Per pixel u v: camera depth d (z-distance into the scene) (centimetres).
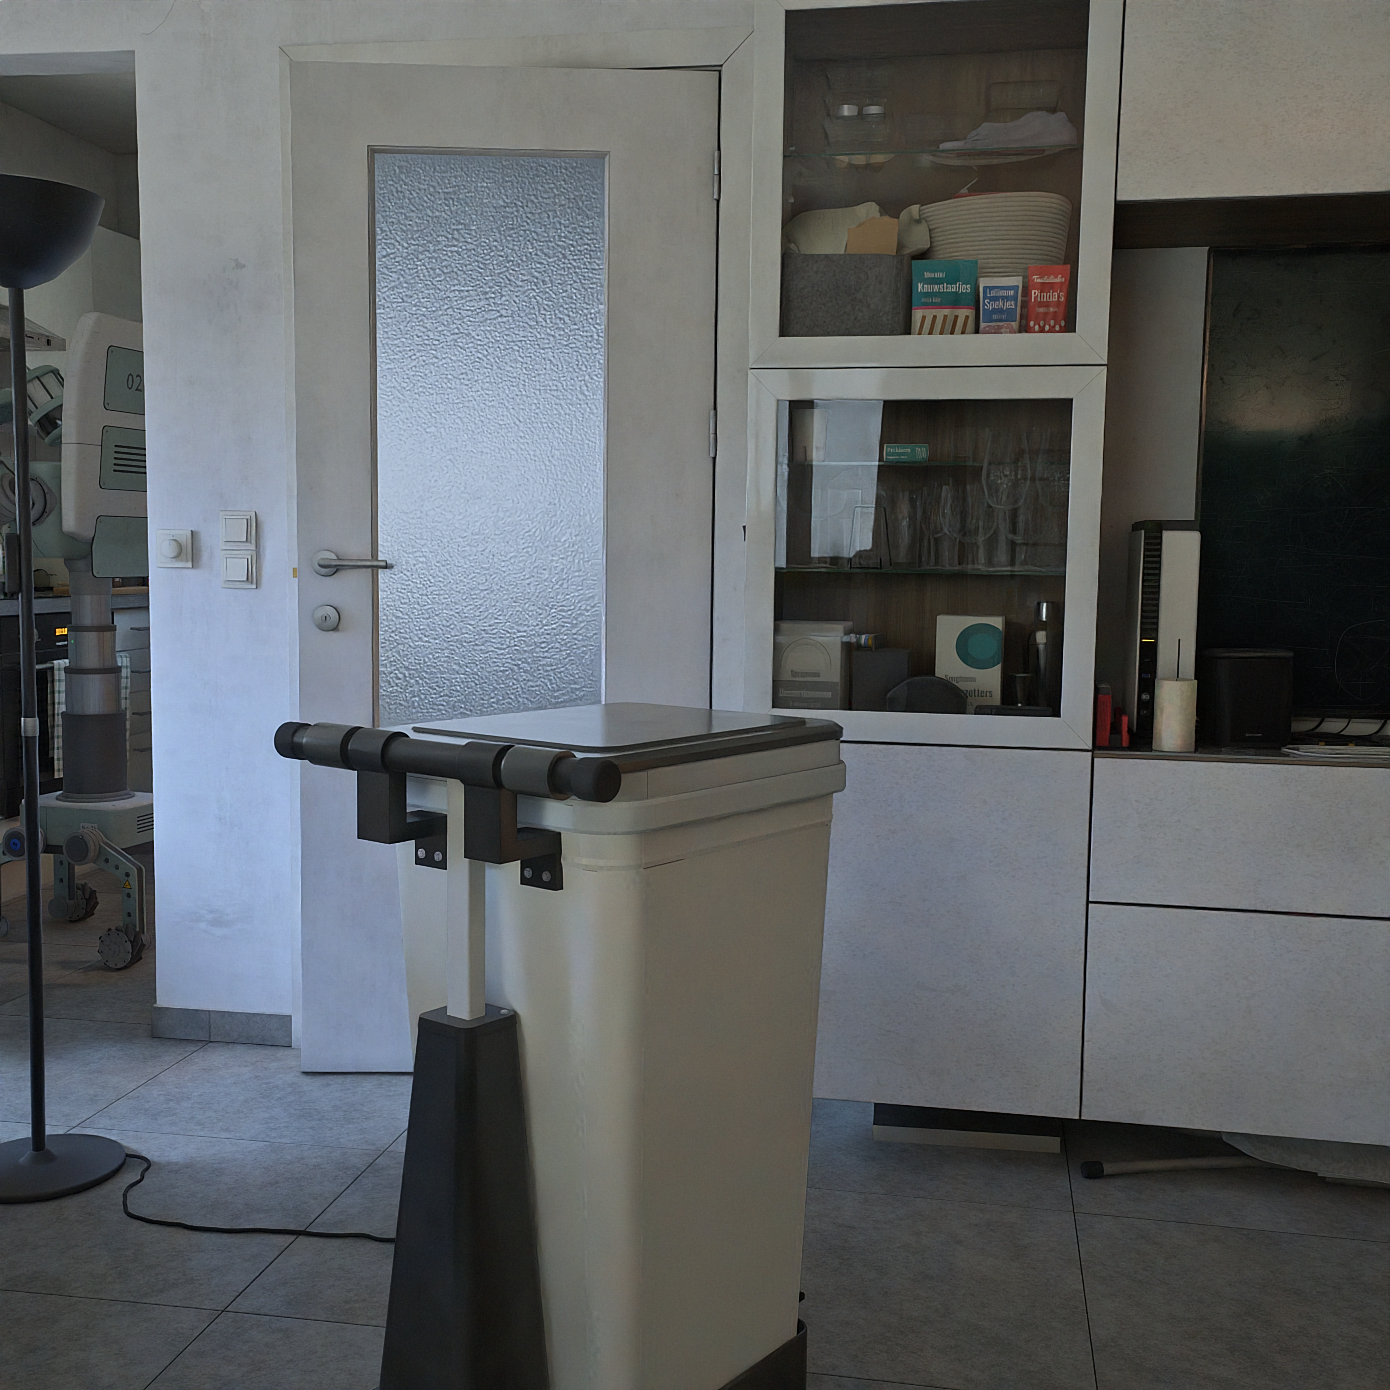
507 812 155.3
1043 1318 227.9
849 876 276.9
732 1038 177.8
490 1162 164.9
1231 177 255.2
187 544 338.5
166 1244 248.4
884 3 262.7
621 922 160.9
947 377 266.0
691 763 165.5
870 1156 286.9
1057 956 271.5
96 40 332.7
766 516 273.7
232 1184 271.4
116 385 404.8
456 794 164.4
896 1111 301.4
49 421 413.0
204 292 333.5
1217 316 283.0
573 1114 166.1
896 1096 278.9
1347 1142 279.5
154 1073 327.5
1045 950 271.8
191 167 331.5
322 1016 325.6
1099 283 260.2
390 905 323.7
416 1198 166.4
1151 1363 216.2
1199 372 298.5
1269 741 272.3
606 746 160.7
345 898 323.4
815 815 186.5
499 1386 165.7
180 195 332.5
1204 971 267.2
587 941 161.6
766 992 182.3
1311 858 262.4
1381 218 271.0
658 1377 173.5
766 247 269.6
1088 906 270.1
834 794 276.0
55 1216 258.5
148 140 332.6
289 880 342.2
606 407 315.7
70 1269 239.9
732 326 312.3
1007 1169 282.1
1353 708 284.8
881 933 276.7
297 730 172.6
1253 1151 280.6
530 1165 171.2
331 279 311.6
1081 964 270.8
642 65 310.9
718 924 173.2
